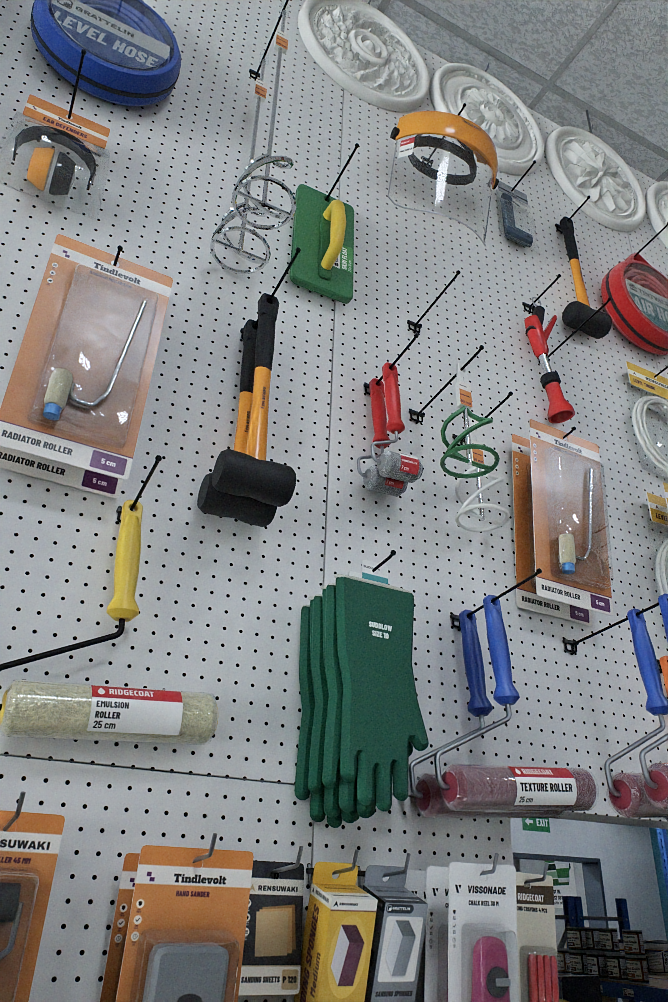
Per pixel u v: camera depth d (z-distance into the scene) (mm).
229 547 1126
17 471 1014
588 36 2292
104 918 851
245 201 1374
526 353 1685
